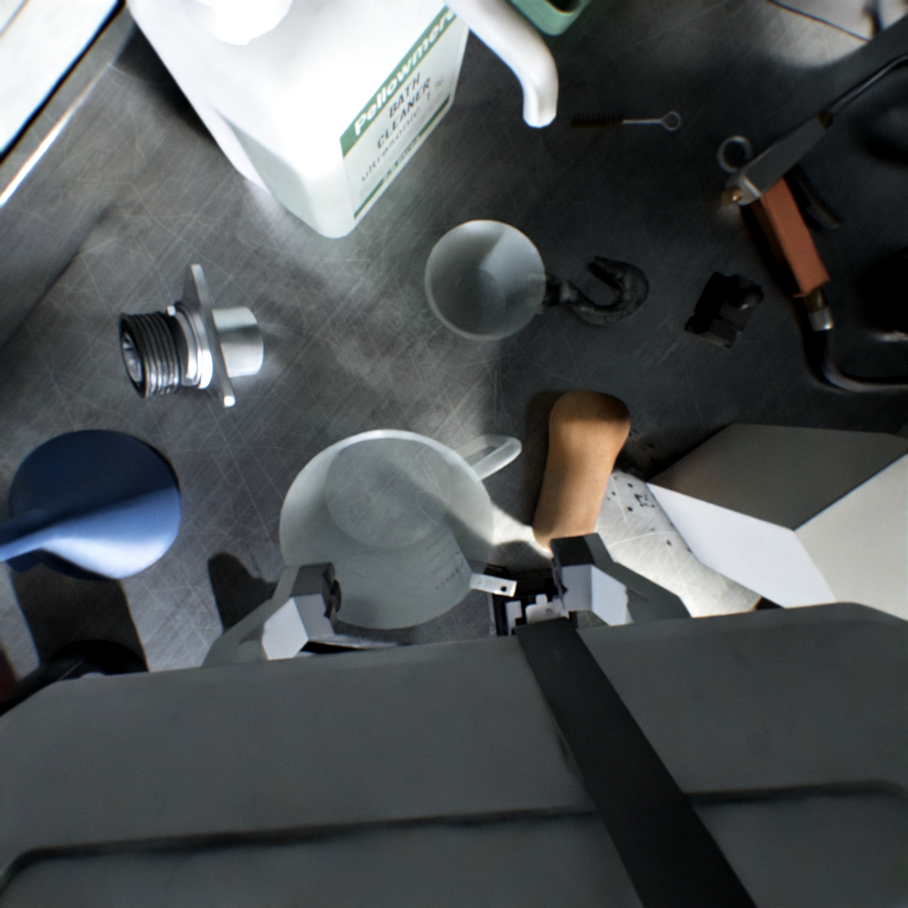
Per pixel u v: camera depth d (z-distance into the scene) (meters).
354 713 0.103
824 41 0.406
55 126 0.292
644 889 0.065
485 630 0.436
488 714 0.099
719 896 0.063
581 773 0.081
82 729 0.108
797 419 0.440
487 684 0.105
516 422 0.418
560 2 0.382
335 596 0.166
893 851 0.074
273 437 0.402
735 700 0.095
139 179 0.373
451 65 0.313
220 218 0.381
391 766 0.093
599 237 0.408
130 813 0.092
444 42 0.278
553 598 0.411
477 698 0.103
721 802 0.083
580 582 0.150
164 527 0.388
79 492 0.343
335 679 0.111
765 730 0.090
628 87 0.397
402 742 0.097
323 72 0.214
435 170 0.391
